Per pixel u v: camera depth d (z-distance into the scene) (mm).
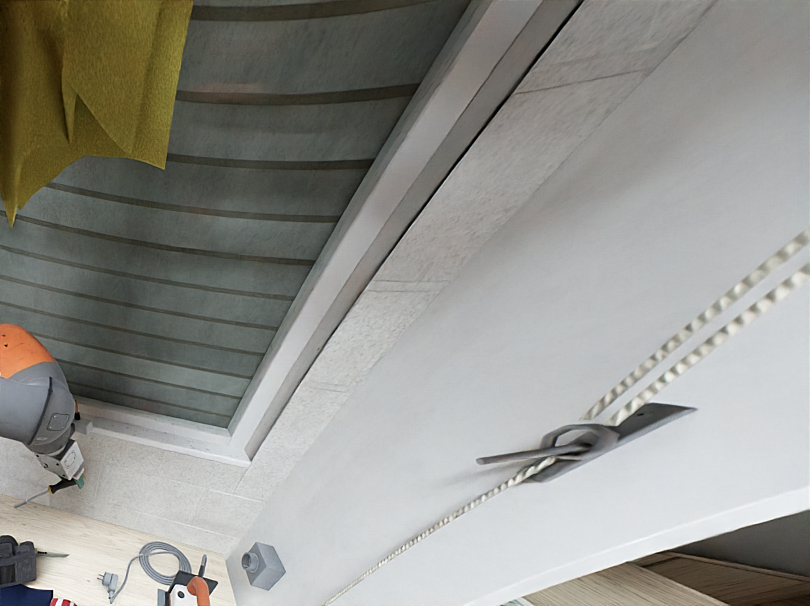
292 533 655
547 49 418
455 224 478
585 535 315
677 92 395
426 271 503
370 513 490
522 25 459
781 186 318
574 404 345
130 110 366
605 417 328
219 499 816
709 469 285
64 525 920
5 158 416
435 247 490
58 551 824
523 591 343
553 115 435
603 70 423
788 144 326
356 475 534
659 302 333
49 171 478
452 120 489
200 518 871
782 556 640
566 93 428
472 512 380
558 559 323
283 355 656
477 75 473
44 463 564
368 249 555
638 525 298
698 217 340
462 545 380
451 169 460
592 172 418
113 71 344
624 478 309
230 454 754
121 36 338
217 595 787
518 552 343
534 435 358
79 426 546
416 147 501
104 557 832
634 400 299
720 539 639
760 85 354
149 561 848
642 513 298
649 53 418
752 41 372
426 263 499
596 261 378
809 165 314
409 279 510
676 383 308
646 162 385
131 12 336
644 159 388
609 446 310
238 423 762
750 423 281
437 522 406
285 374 676
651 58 420
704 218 338
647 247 354
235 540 891
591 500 318
